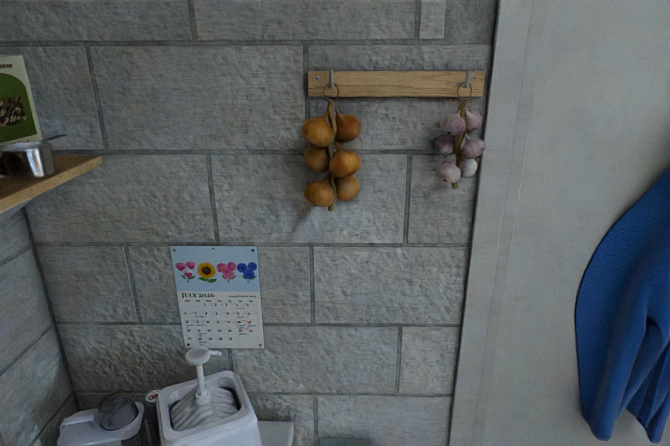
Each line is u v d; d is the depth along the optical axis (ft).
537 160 3.368
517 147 3.198
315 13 2.941
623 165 3.370
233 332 3.851
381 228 3.484
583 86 3.170
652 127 3.265
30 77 3.120
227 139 3.253
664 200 3.272
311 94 3.065
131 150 3.305
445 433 4.229
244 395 3.303
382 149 3.262
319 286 3.680
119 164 3.336
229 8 2.939
